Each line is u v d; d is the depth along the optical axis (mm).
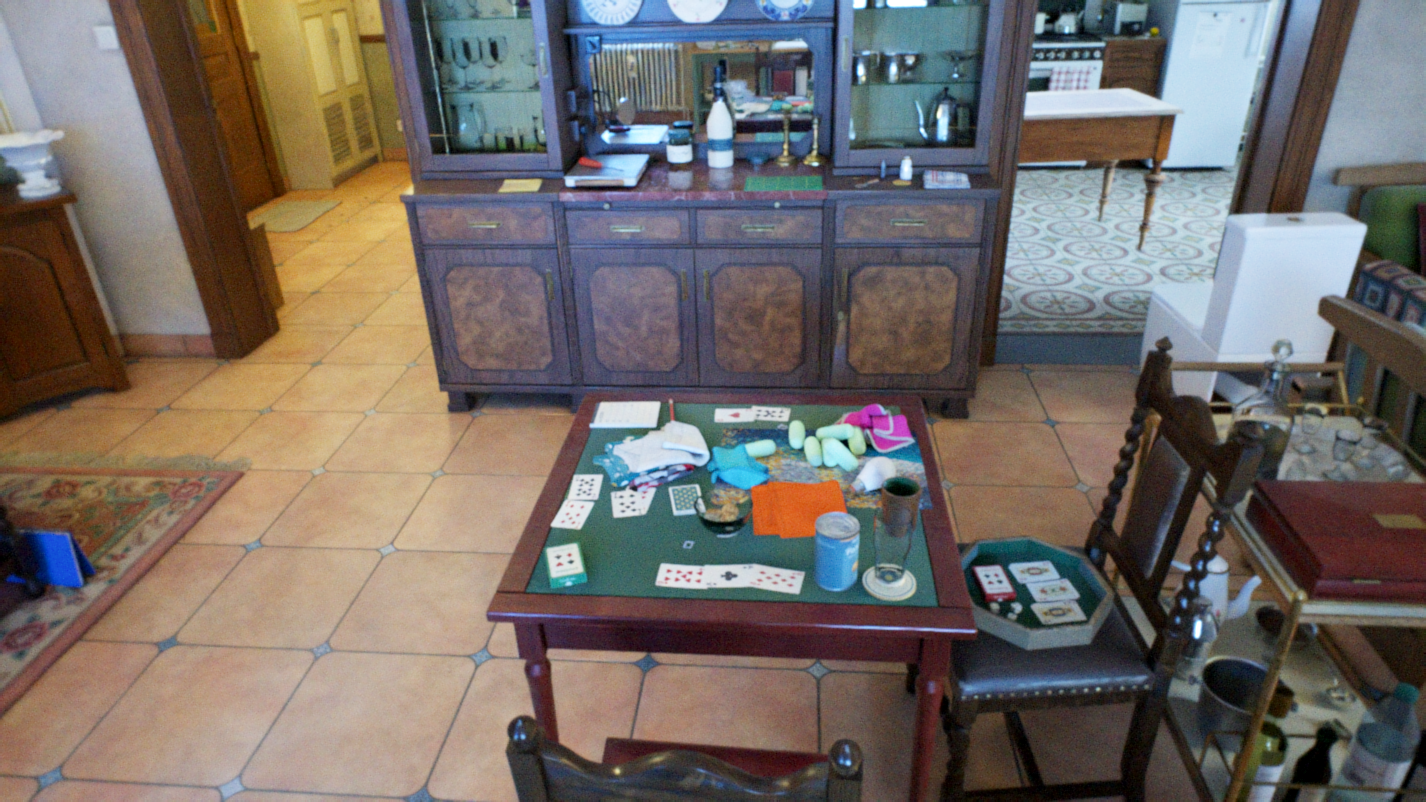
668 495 1797
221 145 4032
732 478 1816
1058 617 1812
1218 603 2076
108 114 3764
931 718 1576
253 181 6548
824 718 2222
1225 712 1809
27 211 3536
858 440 1896
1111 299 4527
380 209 6446
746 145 3543
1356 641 2392
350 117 7216
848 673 2351
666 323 3416
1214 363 2063
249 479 3290
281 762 2158
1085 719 2192
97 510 3115
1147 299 4512
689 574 1577
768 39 3355
